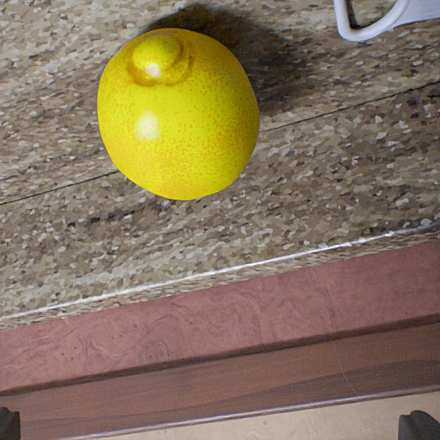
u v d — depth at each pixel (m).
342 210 0.504
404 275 0.503
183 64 0.421
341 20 0.444
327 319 0.516
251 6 0.443
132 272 0.557
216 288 0.556
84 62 0.482
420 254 0.502
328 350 0.504
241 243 0.528
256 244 0.523
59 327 0.602
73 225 0.590
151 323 0.569
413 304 0.495
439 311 0.487
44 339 0.604
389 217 0.490
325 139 0.523
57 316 0.590
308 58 0.482
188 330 0.556
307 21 0.454
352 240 0.496
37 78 0.495
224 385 0.527
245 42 0.469
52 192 0.607
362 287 0.512
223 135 0.432
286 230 0.517
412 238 0.489
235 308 0.545
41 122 0.535
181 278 0.540
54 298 0.579
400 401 0.484
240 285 0.548
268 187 0.531
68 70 0.488
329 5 0.443
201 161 0.436
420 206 0.484
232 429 0.524
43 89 0.504
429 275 0.496
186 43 0.428
